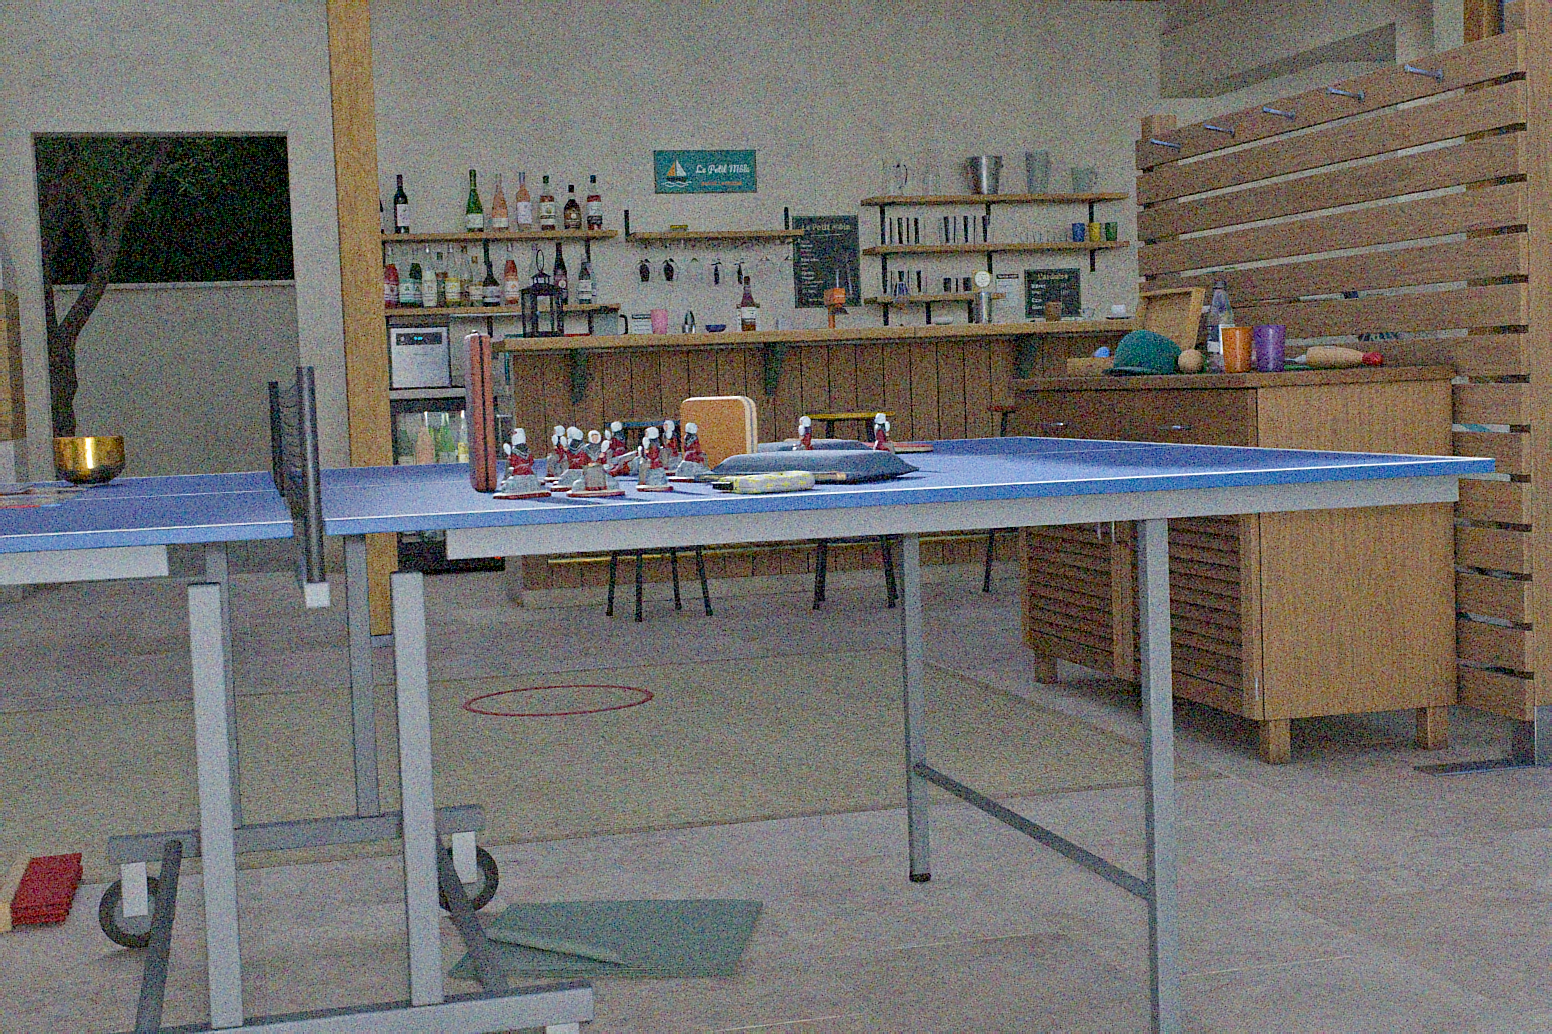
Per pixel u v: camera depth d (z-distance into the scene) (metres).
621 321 10.762
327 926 3.478
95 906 3.682
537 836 4.105
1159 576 2.623
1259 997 2.900
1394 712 5.174
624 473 2.758
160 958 2.638
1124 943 3.194
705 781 4.609
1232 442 4.571
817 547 8.423
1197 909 3.377
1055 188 11.334
